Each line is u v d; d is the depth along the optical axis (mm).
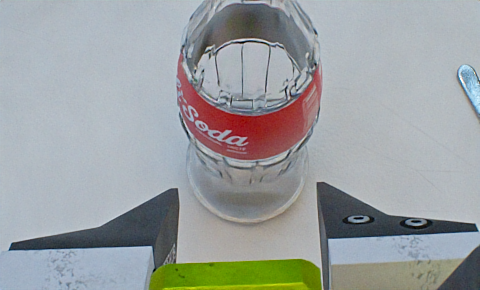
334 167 421
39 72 438
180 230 410
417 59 442
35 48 442
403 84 437
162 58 441
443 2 454
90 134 426
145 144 425
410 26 448
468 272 95
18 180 418
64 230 409
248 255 406
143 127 428
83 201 414
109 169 420
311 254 406
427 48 444
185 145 425
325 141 426
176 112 431
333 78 438
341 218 245
